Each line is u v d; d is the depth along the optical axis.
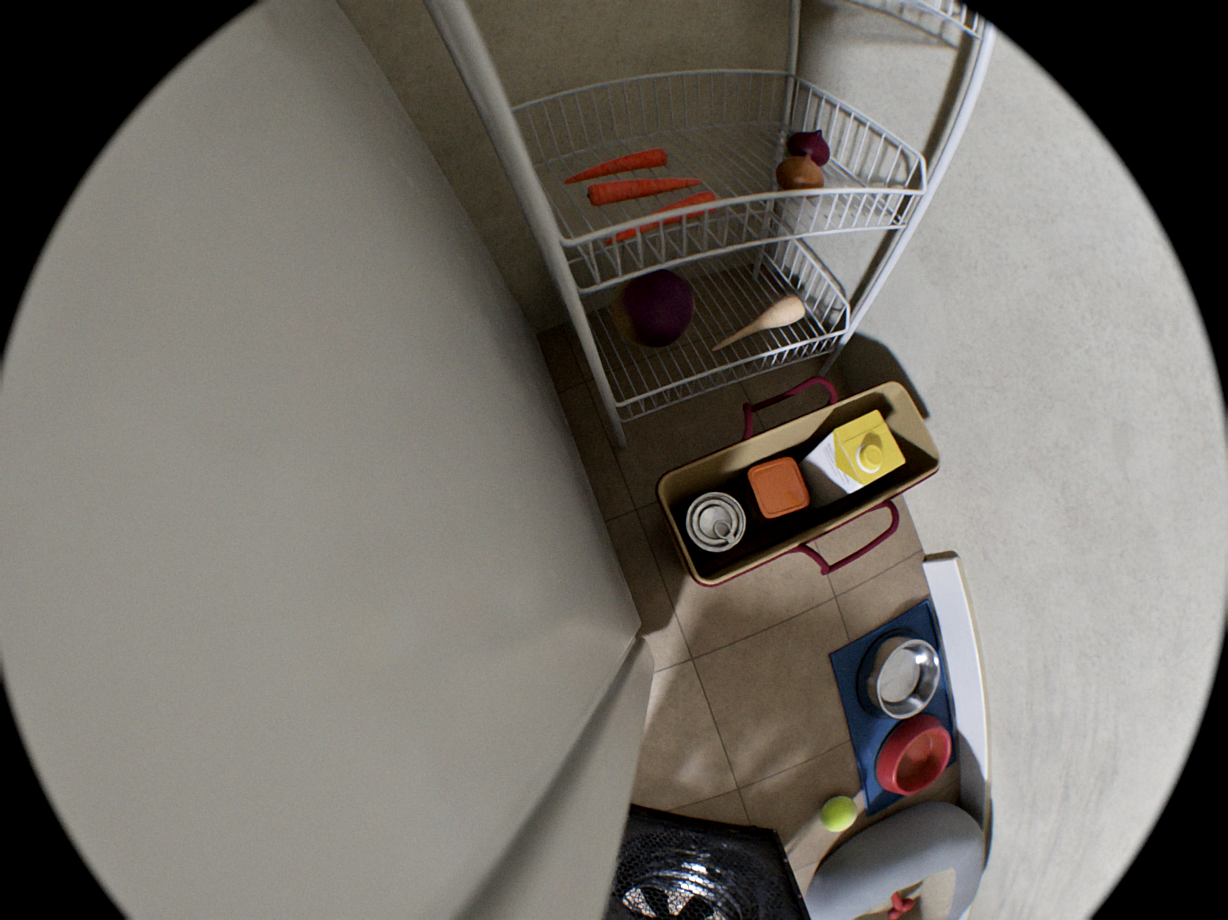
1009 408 0.261
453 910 0.050
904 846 0.332
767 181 0.446
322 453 0.065
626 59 0.217
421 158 0.212
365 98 0.104
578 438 0.648
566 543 0.268
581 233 0.495
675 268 0.631
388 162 0.135
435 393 0.135
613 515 0.617
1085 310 0.104
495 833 0.067
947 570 0.450
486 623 0.112
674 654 0.568
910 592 0.518
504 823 0.072
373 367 0.094
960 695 0.441
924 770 0.432
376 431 0.088
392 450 0.094
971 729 0.403
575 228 0.482
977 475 0.351
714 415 0.619
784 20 0.133
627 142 0.348
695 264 0.631
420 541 0.094
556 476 0.329
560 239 0.216
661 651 0.572
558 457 0.379
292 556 0.050
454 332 0.182
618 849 0.123
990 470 0.324
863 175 0.285
